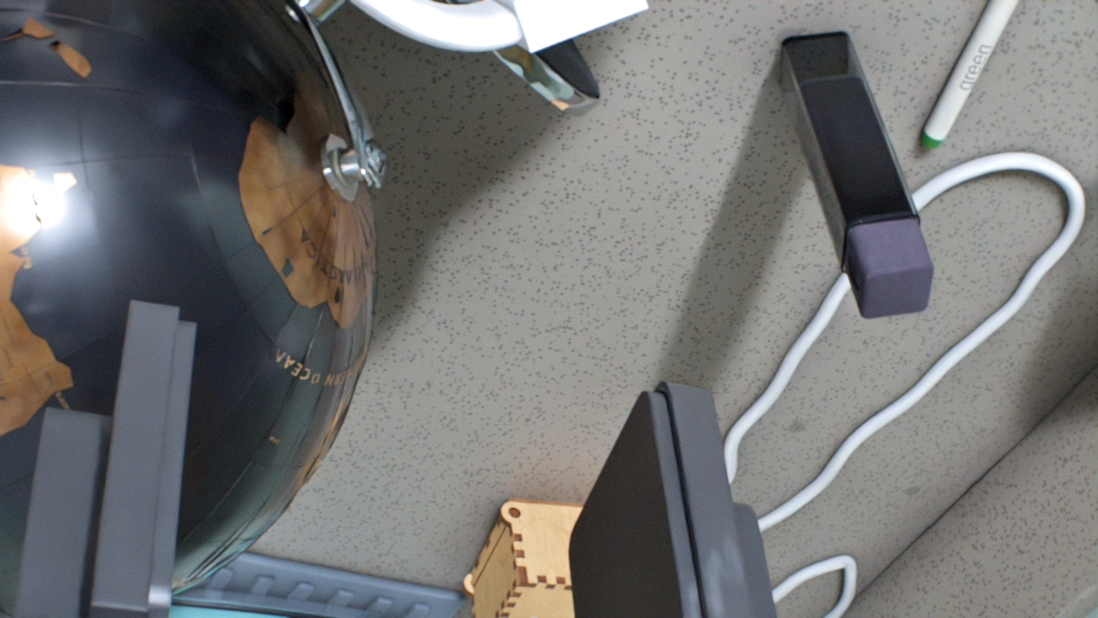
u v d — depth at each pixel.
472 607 0.755
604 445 0.700
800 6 0.519
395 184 0.558
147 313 0.159
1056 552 0.707
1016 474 0.741
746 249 0.611
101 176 0.341
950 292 0.649
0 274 0.331
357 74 0.516
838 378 0.685
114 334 0.345
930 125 0.563
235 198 0.361
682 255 0.609
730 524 0.165
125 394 0.151
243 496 0.392
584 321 0.632
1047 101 0.568
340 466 0.685
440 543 0.743
